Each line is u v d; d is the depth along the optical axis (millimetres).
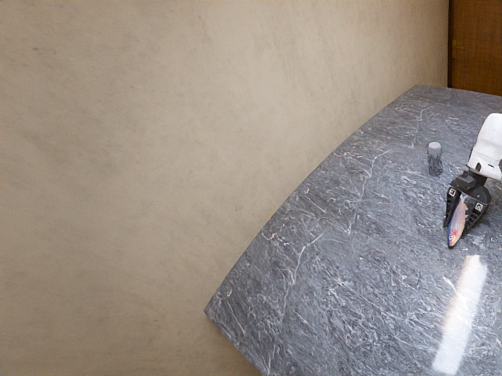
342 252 636
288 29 517
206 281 464
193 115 343
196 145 376
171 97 274
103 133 164
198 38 279
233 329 423
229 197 526
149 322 278
